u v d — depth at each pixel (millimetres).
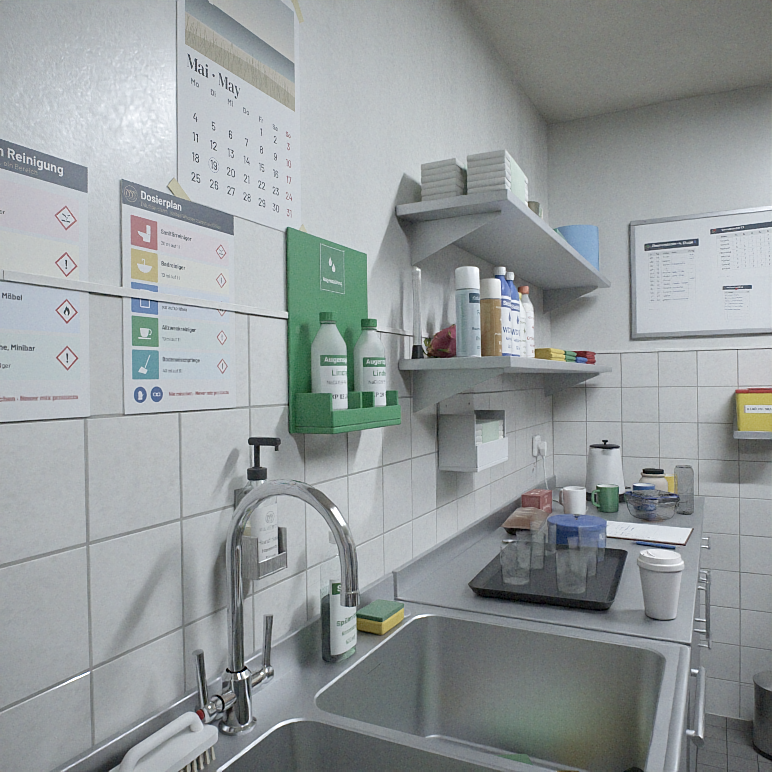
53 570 711
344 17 1298
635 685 1153
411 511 1549
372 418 1200
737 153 2542
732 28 2093
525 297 2509
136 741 788
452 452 1681
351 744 892
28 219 688
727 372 2565
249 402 1019
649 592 1280
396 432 1482
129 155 814
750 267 2515
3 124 666
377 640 1202
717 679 2586
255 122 1038
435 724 1320
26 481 685
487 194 1388
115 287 786
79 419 745
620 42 2182
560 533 1824
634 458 2730
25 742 676
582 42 2182
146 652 826
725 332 2554
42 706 695
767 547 2503
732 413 2558
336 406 1116
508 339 1687
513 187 1494
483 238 1739
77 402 740
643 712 1143
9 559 666
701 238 2595
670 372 2663
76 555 737
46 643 701
